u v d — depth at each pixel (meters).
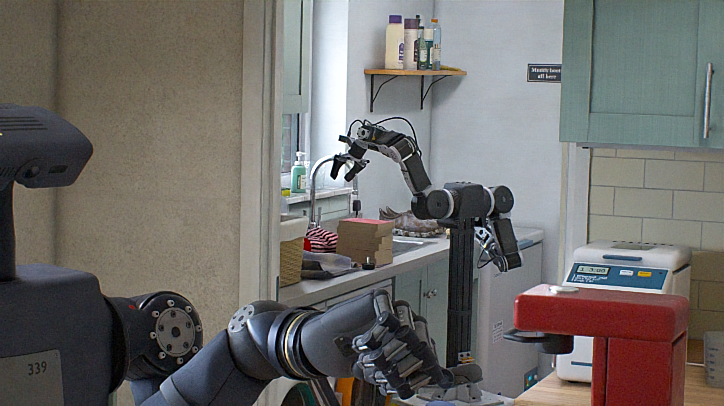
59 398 1.688
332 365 1.244
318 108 6.452
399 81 6.975
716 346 3.647
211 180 4.189
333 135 6.434
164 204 4.255
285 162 6.536
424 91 7.301
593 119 3.416
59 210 4.398
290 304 4.522
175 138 4.224
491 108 7.291
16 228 4.225
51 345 1.685
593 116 3.416
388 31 6.549
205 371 1.311
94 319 1.732
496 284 6.531
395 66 6.551
